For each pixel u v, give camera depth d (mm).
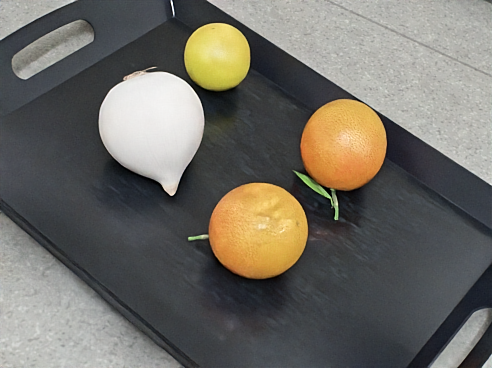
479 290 706
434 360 649
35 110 774
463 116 863
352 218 747
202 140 781
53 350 625
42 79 790
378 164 730
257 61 853
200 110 712
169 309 658
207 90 826
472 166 817
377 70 890
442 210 769
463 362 628
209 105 812
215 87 800
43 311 645
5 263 667
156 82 692
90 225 699
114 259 681
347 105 726
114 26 844
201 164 761
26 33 782
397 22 949
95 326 643
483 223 766
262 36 848
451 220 763
